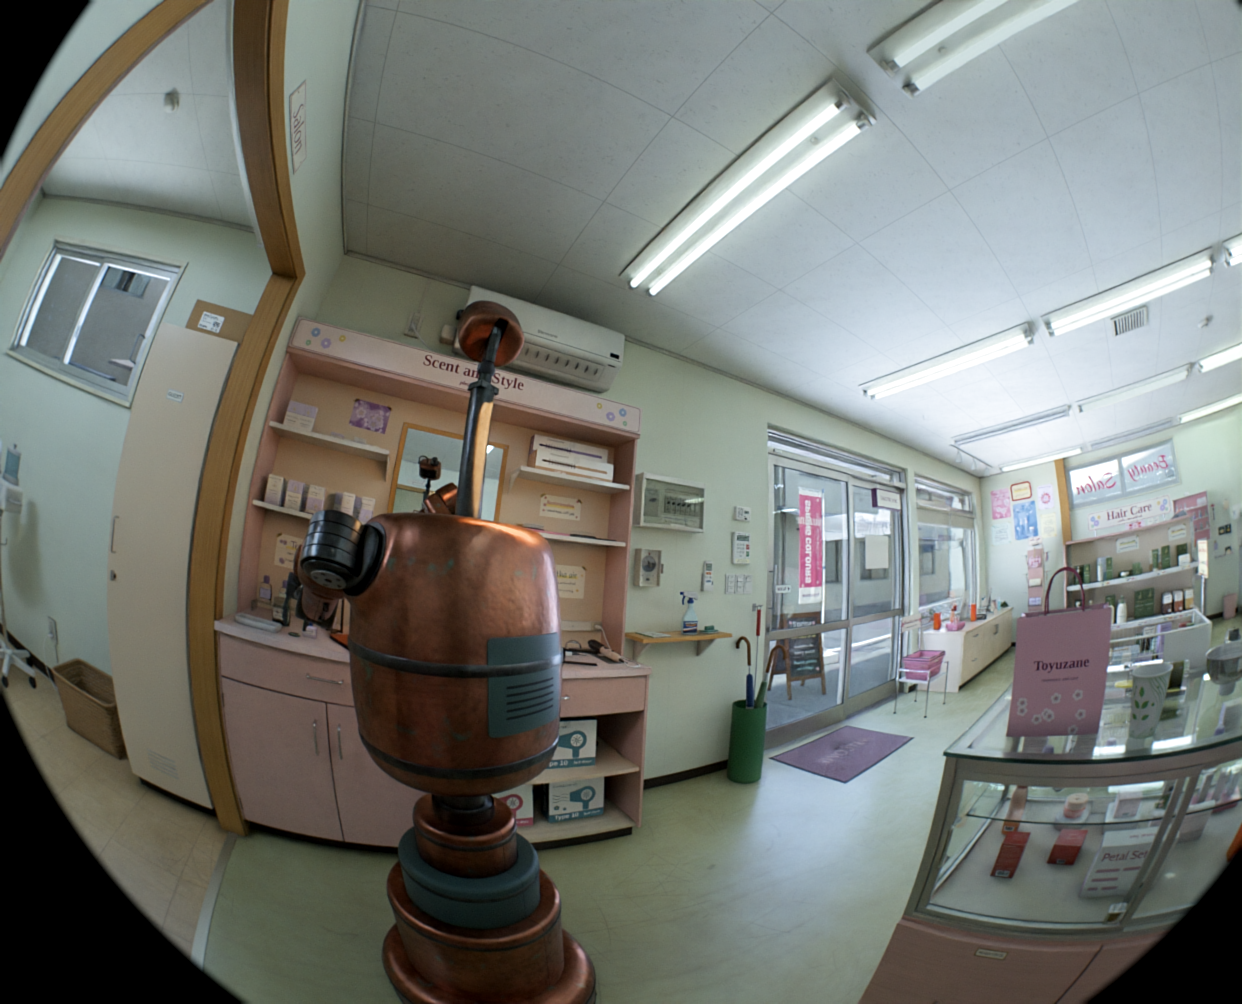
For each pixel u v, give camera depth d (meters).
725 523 2.524
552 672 0.664
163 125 0.595
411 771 0.448
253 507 1.107
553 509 1.966
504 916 0.411
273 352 1.130
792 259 1.736
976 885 0.359
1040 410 2.953
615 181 1.395
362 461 1.535
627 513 1.960
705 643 2.162
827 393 3.028
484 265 1.850
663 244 1.678
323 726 0.873
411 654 0.508
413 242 1.659
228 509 0.895
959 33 0.636
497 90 1.006
